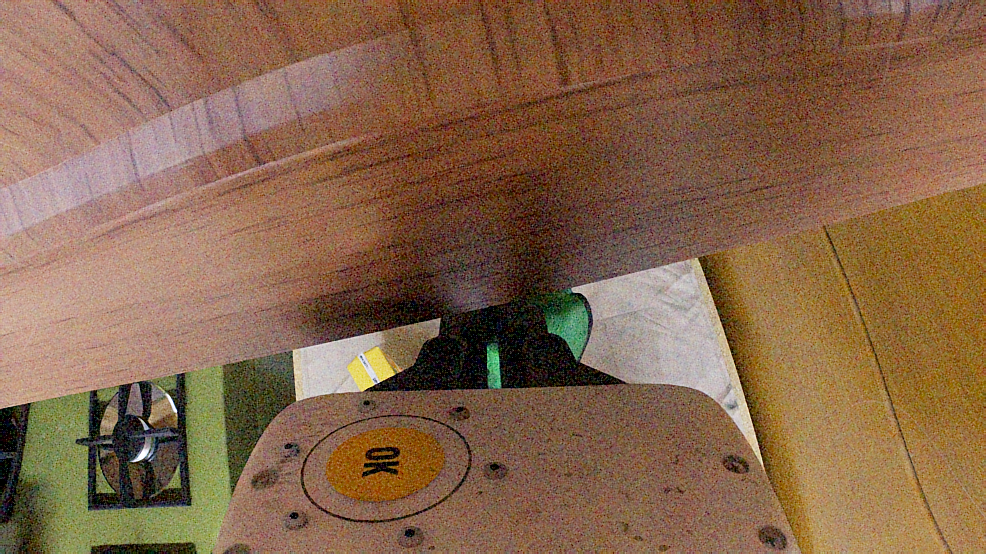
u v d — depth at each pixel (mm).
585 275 125
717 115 79
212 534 634
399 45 65
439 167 79
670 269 667
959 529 265
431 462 88
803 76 72
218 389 723
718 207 107
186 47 56
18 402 136
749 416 579
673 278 662
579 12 64
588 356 637
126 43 51
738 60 68
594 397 108
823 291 407
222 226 80
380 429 98
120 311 97
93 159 67
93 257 78
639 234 111
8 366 110
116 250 78
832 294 392
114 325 102
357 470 87
